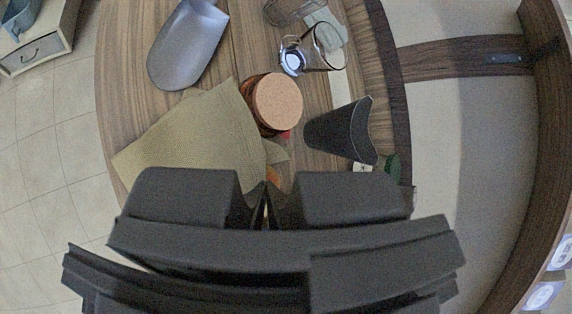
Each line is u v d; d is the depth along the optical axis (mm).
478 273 321
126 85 168
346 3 459
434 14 296
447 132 377
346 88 450
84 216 563
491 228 299
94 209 607
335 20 409
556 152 93
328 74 402
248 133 175
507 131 245
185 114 205
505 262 246
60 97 457
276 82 202
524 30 115
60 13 219
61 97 462
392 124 491
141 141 163
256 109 193
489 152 295
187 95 218
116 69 156
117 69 157
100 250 598
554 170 99
